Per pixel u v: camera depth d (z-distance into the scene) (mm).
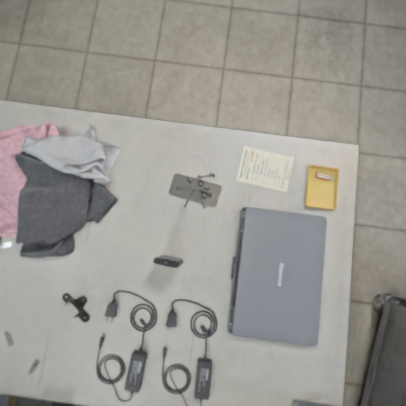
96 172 821
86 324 795
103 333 785
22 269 813
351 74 1710
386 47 1735
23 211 768
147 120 876
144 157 860
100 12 1753
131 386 749
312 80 1703
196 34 1738
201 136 870
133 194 845
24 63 1704
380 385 1276
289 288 781
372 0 1778
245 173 855
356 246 1572
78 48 1720
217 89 1691
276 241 798
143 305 798
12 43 1721
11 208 823
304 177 856
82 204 808
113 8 1758
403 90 1698
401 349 1224
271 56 1722
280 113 1673
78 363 781
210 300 806
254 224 804
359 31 1748
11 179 821
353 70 1713
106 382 775
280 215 808
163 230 831
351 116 1674
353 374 1483
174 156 861
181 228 832
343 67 1716
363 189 1616
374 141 1654
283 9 1765
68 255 820
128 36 1733
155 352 786
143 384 775
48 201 792
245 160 861
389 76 1710
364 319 1521
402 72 1714
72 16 1748
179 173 854
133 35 1734
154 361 783
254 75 1704
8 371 777
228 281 813
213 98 1683
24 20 1742
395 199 1609
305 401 769
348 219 839
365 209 1600
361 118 1673
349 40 1740
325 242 830
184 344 789
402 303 1403
